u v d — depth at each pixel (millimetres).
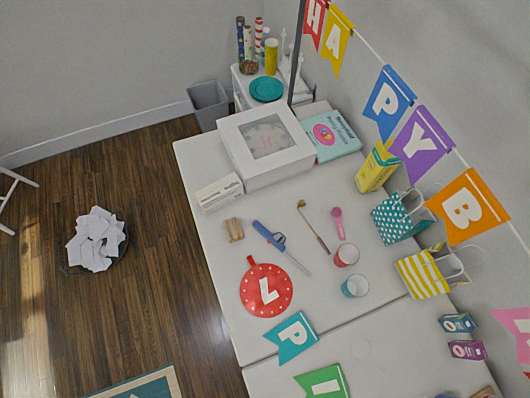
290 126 1009
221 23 1610
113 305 1539
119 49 1516
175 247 1693
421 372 787
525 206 575
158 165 1943
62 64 1454
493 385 768
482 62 561
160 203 1817
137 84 1765
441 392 763
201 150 1110
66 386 1354
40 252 1657
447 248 761
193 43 1661
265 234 942
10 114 1570
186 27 1554
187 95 2004
